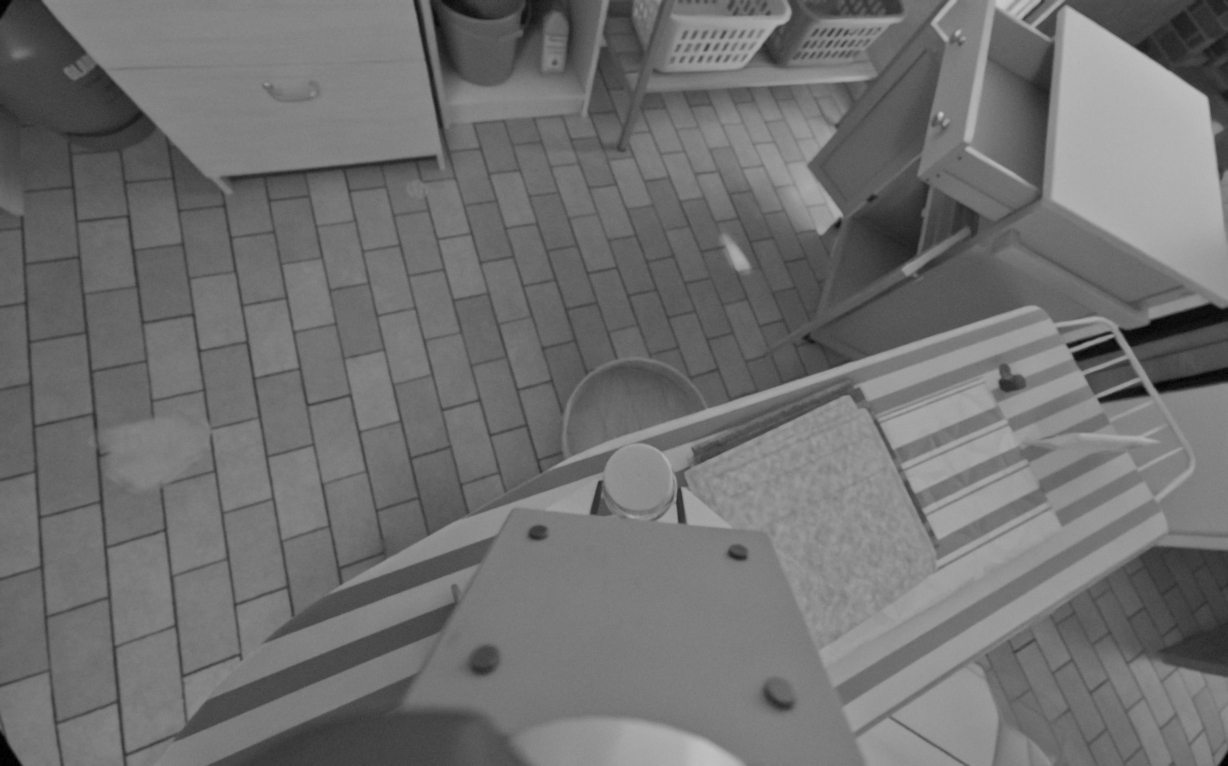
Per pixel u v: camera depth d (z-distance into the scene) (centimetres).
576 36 155.9
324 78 108.1
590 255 155.3
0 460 104.0
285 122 115.4
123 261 121.4
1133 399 153.7
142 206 126.3
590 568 12.7
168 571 105.4
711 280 164.1
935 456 58.6
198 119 108.0
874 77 182.6
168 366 116.9
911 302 126.9
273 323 125.6
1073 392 68.2
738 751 8.1
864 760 8.2
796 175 189.5
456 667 9.3
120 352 115.3
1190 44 254.3
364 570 114.3
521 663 9.5
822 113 204.7
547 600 11.3
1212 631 169.6
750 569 13.1
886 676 49.1
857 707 47.4
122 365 114.7
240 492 112.8
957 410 61.6
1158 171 96.3
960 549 55.4
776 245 176.0
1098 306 98.3
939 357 63.9
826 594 47.4
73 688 96.4
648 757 7.0
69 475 106.2
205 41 93.7
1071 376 69.1
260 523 112.0
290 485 115.7
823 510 50.1
